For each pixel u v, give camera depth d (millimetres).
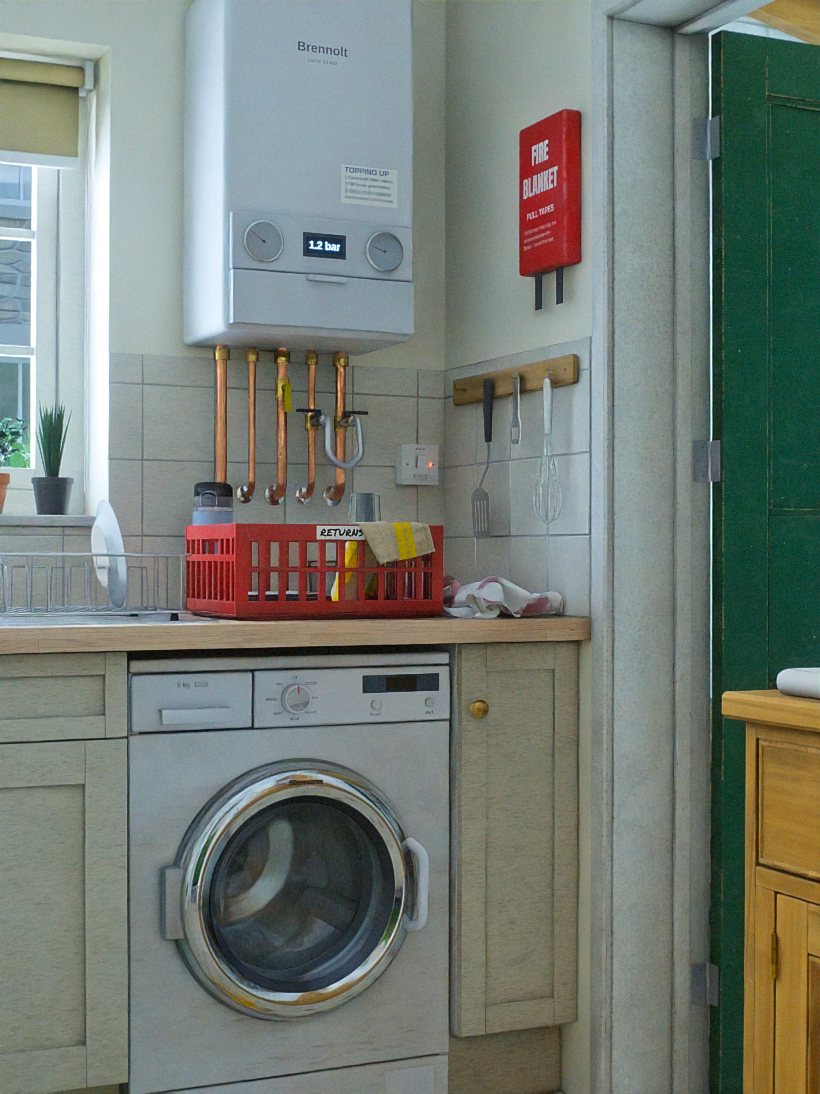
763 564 2971
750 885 1813
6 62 3223
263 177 3057
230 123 3030
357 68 3139
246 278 3022
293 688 2764
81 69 3290
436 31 3519
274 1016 2731
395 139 3173
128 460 3225
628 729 2903
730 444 2943
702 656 2970
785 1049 1755
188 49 3237
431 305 3513
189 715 2680
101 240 3269
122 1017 2631
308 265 3081
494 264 3315
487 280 3343
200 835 2682
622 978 2898
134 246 3234
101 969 2616
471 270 3410
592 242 2939
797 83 3004
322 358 3405
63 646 2551
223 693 2732
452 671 2925
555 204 3003
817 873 1706
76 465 3376
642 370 2916
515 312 3232
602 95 2896
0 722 2549
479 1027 2908
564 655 2983
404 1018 2878
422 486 3496
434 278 3516
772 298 2996
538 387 3092
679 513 2935
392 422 3466
